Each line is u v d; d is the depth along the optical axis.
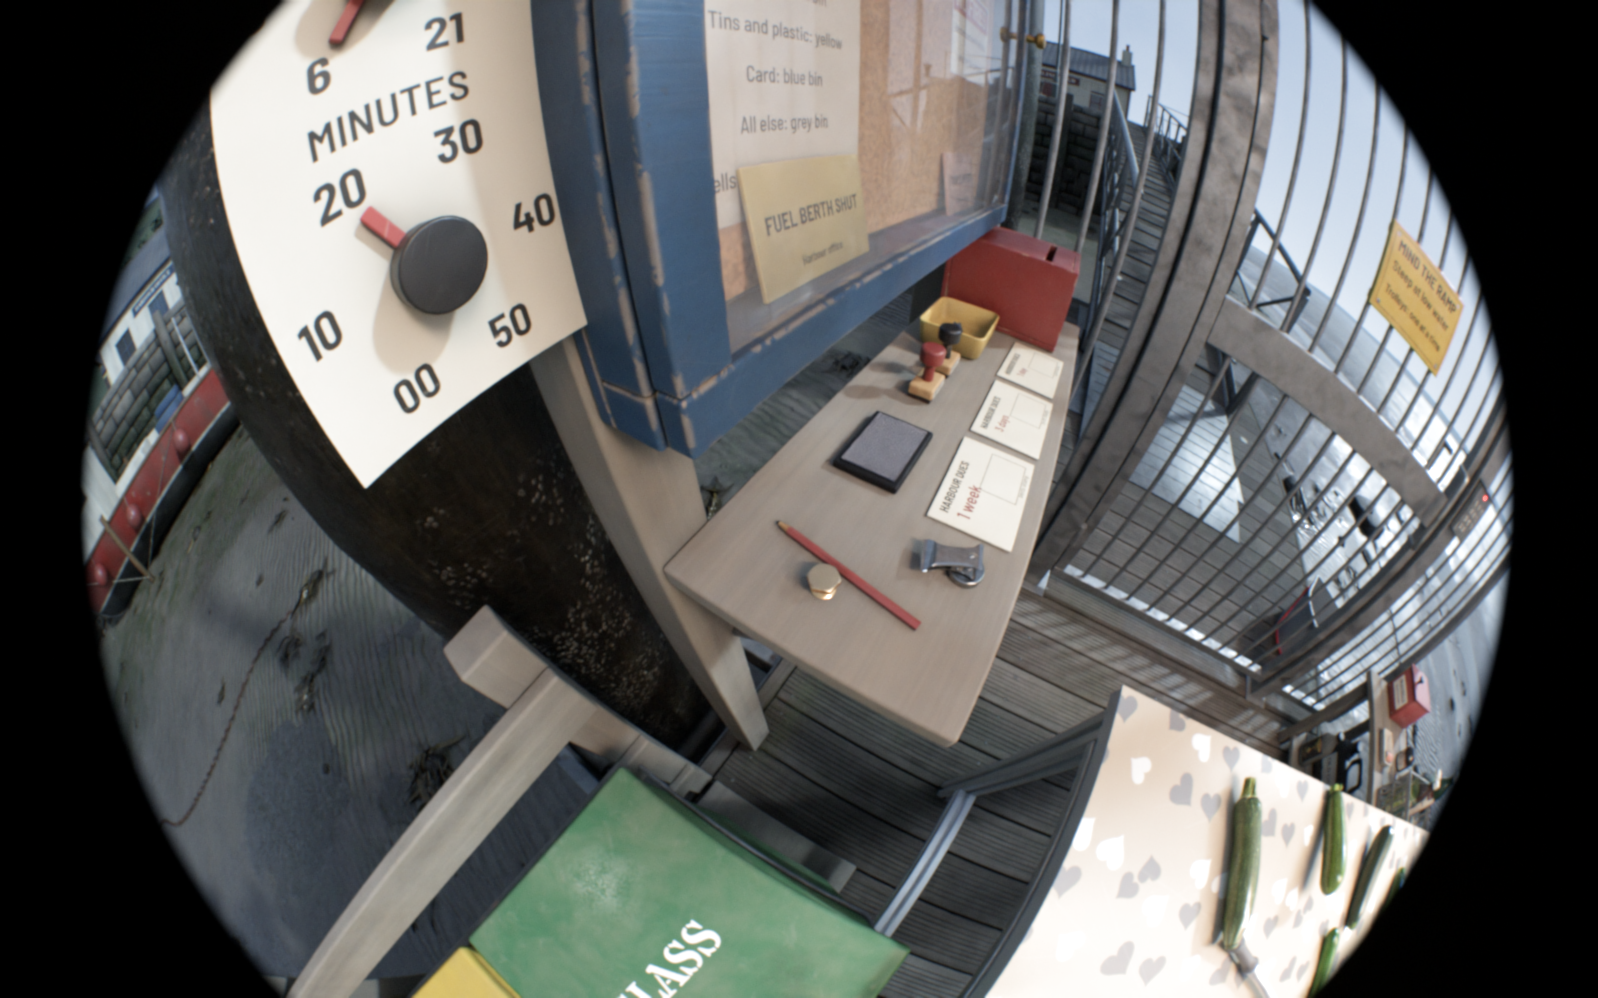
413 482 0.319
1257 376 0.578
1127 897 0.225
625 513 0.307
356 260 0.079
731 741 1.072
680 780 0.750
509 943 0.241
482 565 0.431
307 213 0.053
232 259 0.085
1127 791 0.305
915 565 0.360
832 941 0.290
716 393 0.205
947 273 0.632
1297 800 0.209
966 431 0.476
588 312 0.177
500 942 0.238
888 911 0.615
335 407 0.094
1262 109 0.222
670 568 0.360
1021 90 0.437
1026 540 0.374
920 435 0.451
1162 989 0.124
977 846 0.846
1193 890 0.200
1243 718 0.907
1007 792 0.937
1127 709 0.367
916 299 0.814
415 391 0.123
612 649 0.709
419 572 0.380
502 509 0.424
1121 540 1.488
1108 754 0.337
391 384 0.113
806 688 1.176
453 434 0.337
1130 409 0.826
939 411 0.499
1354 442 0.419
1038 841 0.826
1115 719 0.362
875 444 0.442
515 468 0.421
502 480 0.410
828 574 0.336
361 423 0.106
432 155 0.082
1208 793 0.273
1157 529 0.979
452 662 0.265
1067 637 1.235
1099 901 0.232
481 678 0.274
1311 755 0.590
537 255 0.144
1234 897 0.157
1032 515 0.394
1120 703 0.373
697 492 0.364
